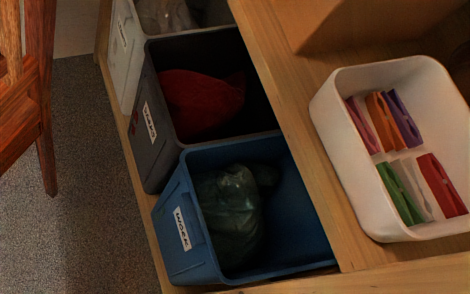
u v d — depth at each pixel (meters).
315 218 0.719
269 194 0.834
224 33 0.738
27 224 1.004
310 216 0.731
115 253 0.987
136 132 0.920
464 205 0.326
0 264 0.969
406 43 0.397
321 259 0.666
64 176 1.050
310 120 0.364
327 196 0.340
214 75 0.869
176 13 0.839
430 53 0.394
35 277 0.961
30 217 1.010
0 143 0.567
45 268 0.969
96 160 1.068
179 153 0.687
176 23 0.841
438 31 0.403
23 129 0.604
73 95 1.132
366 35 0.374
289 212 0.787
